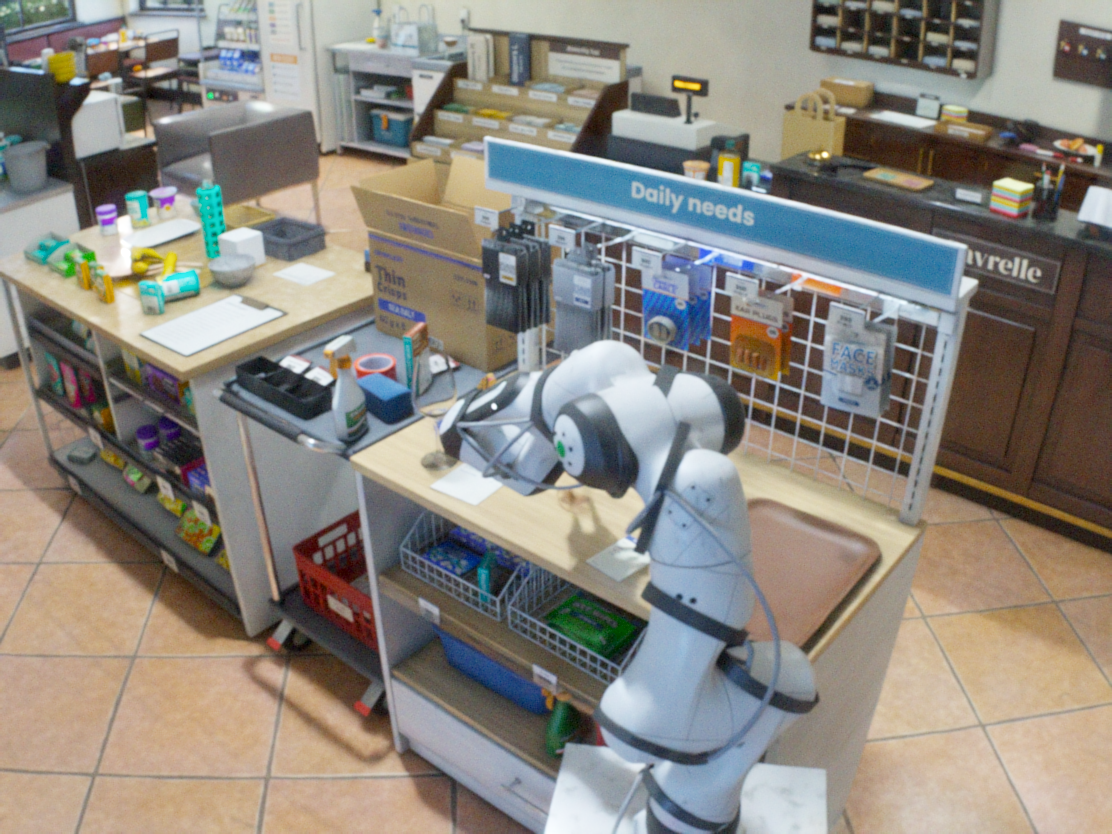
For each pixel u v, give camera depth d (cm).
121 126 437.6
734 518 101.3
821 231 151.1
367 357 230.5
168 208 326.1
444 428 143.8
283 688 257.7
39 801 218.3
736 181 347.0
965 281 147.4
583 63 413.7
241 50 792.1
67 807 217.5
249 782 228.6
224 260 274.4
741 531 102.1
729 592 102.1
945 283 140.7
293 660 267.0
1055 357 283.4
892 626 178.9
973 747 233.4
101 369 276.8
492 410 131.2
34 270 288.4
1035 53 437.4
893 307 154.4
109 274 259.2
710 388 110.1
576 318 180.2
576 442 104.5
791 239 155.2
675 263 172.6
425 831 217.2
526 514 175.4
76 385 305.6
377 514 201.0
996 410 305.1
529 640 189.6
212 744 239.0
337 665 265.6
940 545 308.2
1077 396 284.1
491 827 218.4
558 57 420.8
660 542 103.0
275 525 265.3
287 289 267.5
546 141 410.2
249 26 776.0
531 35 422.9
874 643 172.0
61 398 317.1
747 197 157.3
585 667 182.9
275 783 228.7
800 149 366.3
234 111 578.4
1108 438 281.9
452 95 450.8
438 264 228.8
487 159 191.1
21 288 281.9
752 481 183.7
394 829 217.6
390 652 219.7
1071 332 278.2
